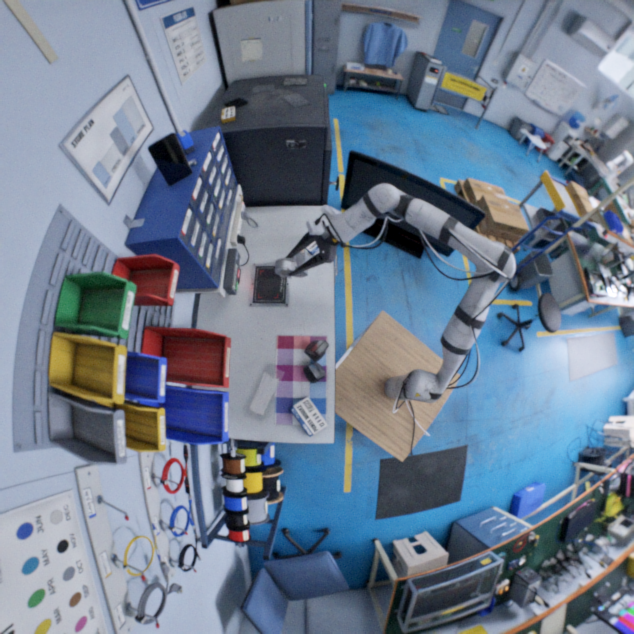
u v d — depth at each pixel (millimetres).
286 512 1520
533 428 1636
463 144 2655
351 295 1990
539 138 2627
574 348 1843
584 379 1731
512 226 1812
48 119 177
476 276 520
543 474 1463
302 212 1146
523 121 2526
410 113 2810
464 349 588
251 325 999
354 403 981
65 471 254
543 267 1768
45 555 124
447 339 613
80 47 156
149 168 584
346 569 1329
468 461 1604
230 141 781
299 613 930
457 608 553
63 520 193
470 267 2081
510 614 492
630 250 947
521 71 1656
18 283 210
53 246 288
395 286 2016
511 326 1926
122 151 429
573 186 1375
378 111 2770
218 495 1102
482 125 2936
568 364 1798
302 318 1008
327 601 1085
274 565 1015
